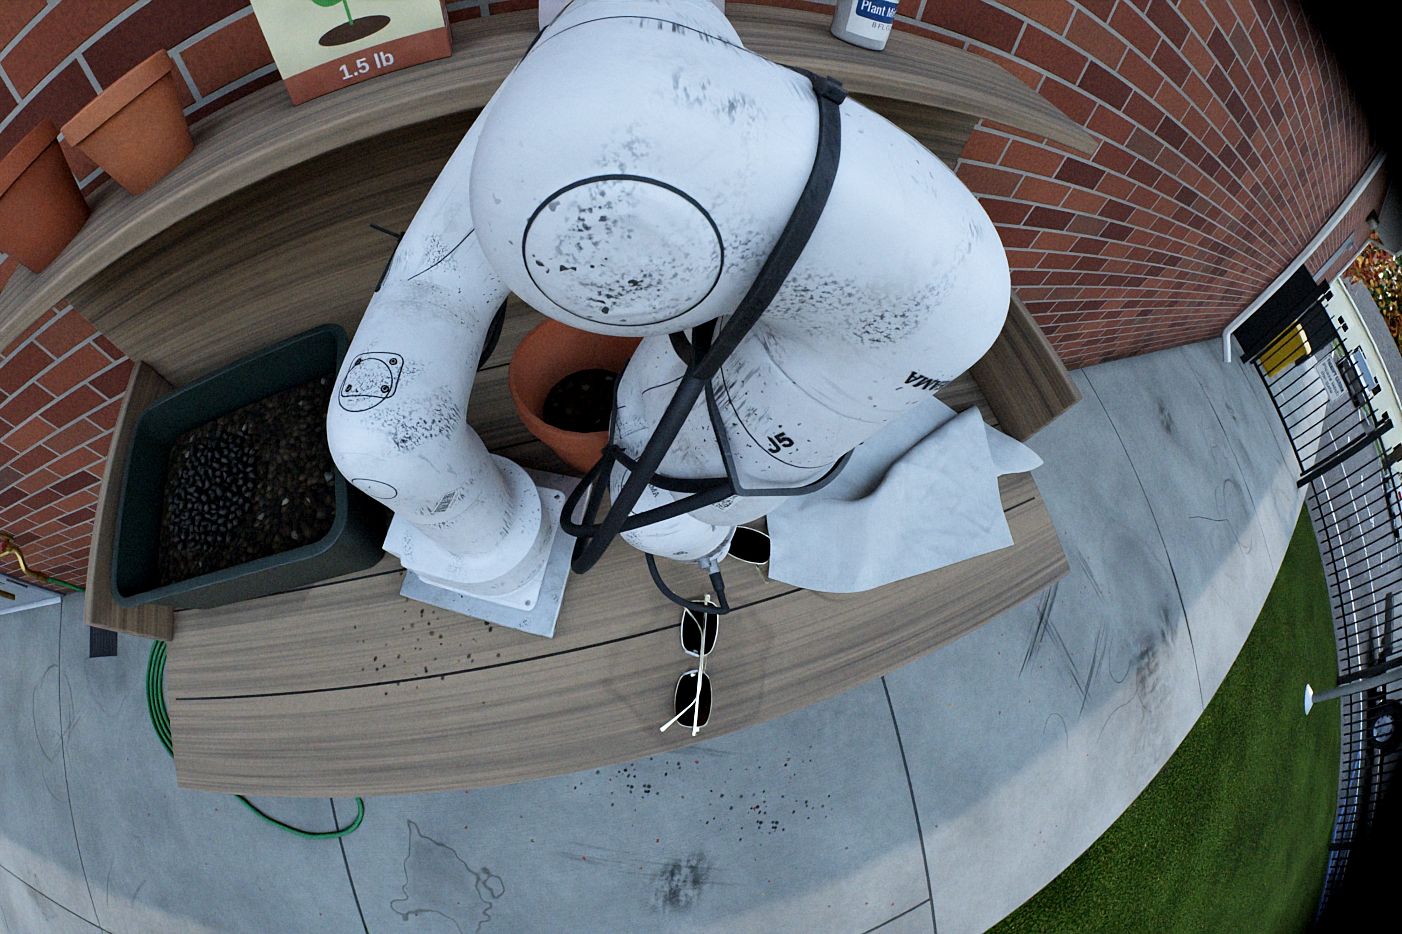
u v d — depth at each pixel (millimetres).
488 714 418
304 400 483
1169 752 808
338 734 404
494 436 542
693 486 200
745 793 989
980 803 903
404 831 945
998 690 1037
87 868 676
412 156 379
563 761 400
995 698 1029
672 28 73
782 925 823
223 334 484
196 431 472
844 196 78
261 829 903
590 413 481
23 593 1008
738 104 69
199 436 469
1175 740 821
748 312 100
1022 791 894
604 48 67
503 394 565
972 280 88
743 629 449
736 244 87
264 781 374
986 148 503
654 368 233
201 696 408
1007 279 95
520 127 72
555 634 451
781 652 438
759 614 455
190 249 361
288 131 203
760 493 180
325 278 476
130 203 204
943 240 82
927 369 110
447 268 248
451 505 284
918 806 929
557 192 78
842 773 992
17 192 128
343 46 199
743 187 77
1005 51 337
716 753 1035
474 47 239
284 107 228
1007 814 872
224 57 238
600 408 484
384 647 444
